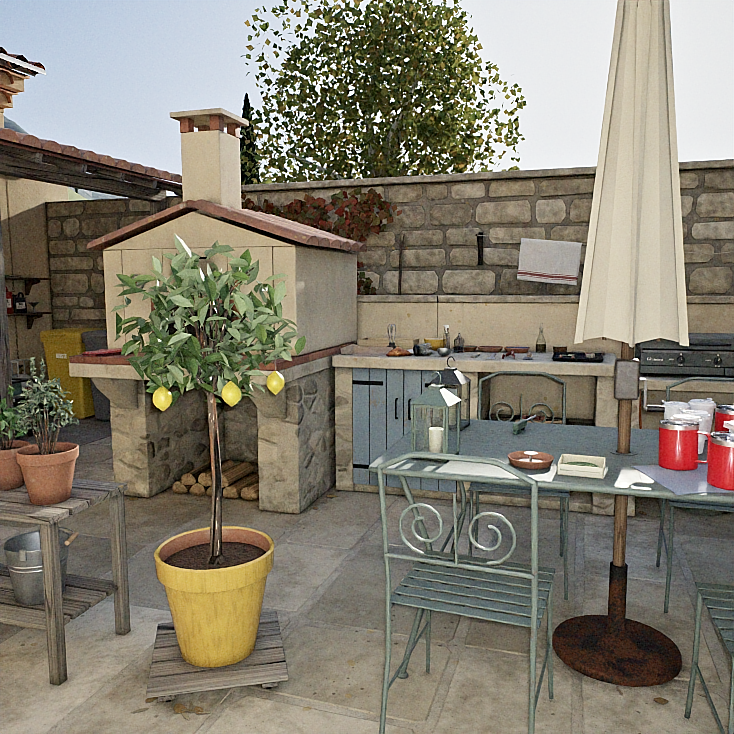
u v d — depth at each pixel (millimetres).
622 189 2174
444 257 5946
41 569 2397
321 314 4173
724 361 3711
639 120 2130
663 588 2970
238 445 5107
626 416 2344
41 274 7159
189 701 2182
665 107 2153
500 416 4526
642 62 2124
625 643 2410
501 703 2165
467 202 5841
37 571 2391
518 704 2160
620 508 2385
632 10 2148
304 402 3959
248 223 3788
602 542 3499
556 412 4505
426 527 3724
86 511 4010
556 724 2061
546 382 4502
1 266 4827
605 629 2501
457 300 4605
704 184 5270
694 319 4187
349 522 3805
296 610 2790
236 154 4132
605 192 2221
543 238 5672
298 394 3871
